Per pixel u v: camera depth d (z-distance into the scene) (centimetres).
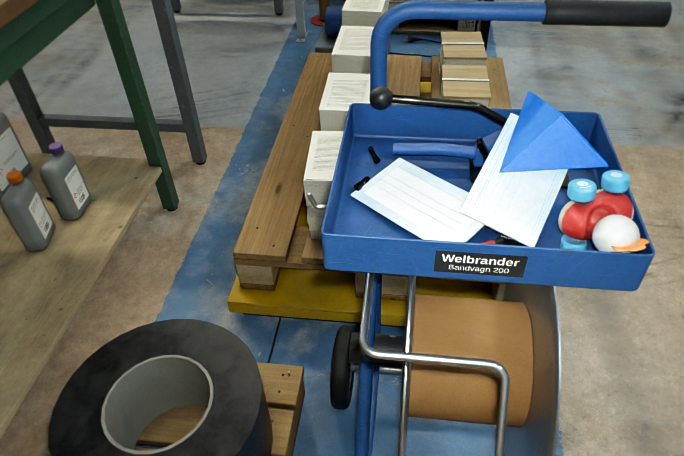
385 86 84.2
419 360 62.1
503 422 61.7
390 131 86.1
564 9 72.7
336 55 174.6
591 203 62.8
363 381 98.4
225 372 112.3
